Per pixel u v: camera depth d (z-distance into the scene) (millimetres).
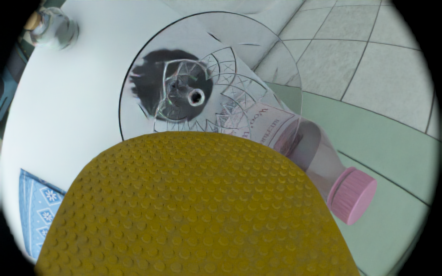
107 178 66
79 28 163
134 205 57
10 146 163
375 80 221
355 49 272
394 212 135
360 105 231
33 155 185
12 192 177
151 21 196
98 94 203
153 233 51
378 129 192
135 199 60
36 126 177
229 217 59
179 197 63
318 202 65
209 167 79
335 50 313
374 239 139
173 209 59
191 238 50
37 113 173
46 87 170
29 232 196
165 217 55
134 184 66
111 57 194
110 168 70
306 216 60
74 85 186
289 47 439
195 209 60
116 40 189
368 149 195
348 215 98
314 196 68
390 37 210
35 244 205
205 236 52
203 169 77
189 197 63
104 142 225
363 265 132
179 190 67
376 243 135
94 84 197
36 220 198
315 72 333
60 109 187
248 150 91
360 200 96
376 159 181
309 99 313
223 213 60
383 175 166
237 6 675
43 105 175
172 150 85
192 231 53
